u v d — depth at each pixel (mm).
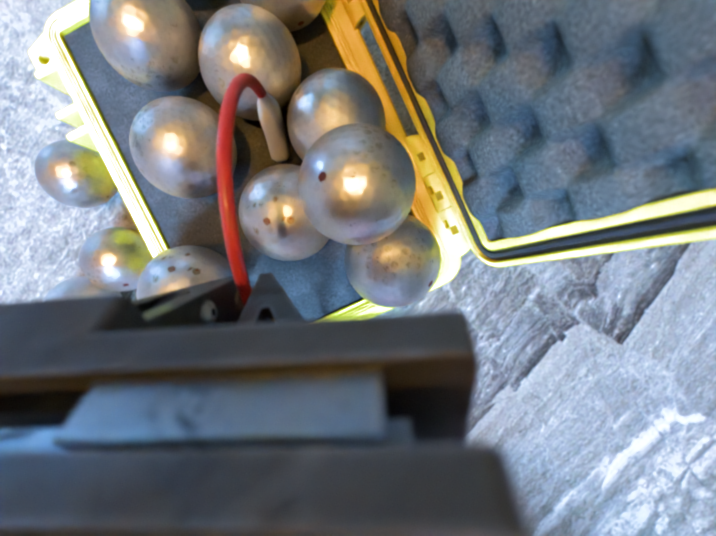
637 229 95
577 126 96
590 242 110
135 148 130
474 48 117
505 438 239
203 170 135
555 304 232
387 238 128
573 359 234
